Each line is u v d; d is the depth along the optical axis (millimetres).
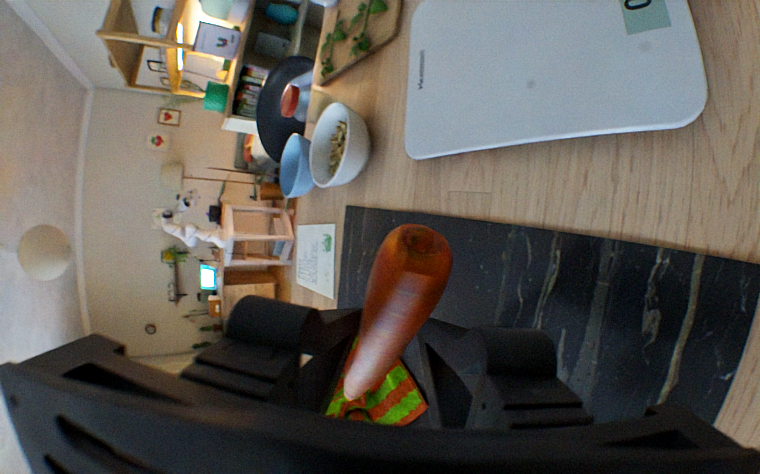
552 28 138
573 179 153
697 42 78
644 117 105
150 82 2377
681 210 105
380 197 308
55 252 1254
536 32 147
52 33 1123
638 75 104
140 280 2960
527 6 149
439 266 88
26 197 1343
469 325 211
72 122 1977
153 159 2873
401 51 283
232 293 3153
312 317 70
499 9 167
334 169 334
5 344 1001
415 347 258
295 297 514
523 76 158
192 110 3052
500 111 173
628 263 126
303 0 1267
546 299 164
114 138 2527
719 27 75
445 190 236
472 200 214
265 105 1021
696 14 83
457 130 203
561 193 159
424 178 255
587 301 144
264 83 962
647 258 118
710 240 93
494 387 55
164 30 1160
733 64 74
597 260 140
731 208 85
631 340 122
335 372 99
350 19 365
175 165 2865
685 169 102
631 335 122
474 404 63
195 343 3409
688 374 95
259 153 2403
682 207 104
